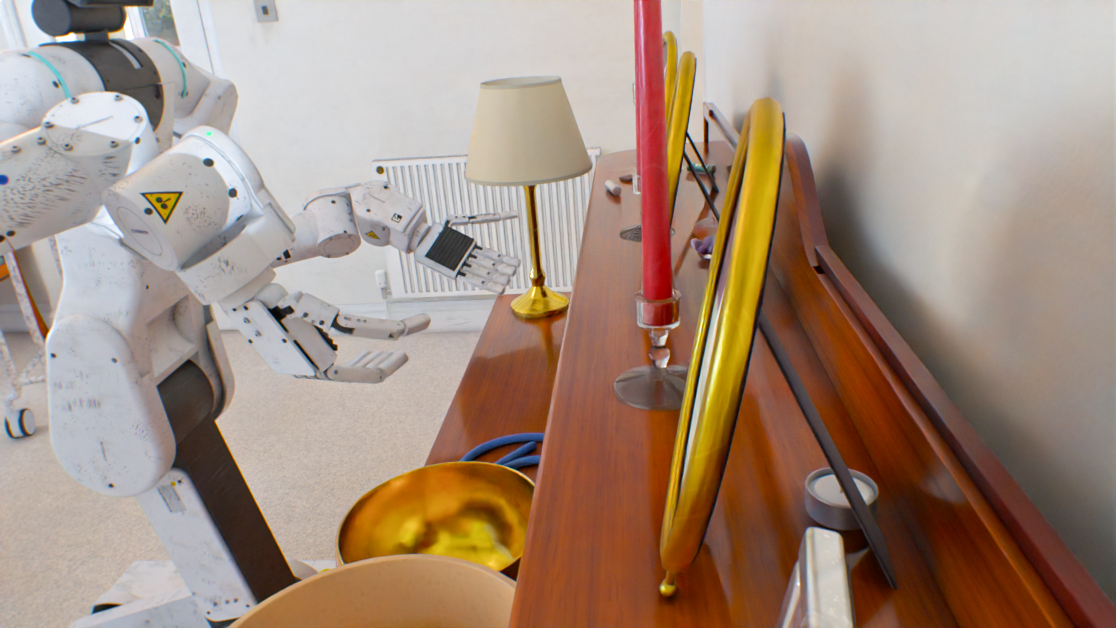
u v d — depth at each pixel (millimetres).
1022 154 390
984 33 426
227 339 3592
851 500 357
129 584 1464
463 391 1287
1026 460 397
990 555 308
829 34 760
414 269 3305
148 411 978
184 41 3173
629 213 1040
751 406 538
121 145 588
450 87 3095
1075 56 339
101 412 976
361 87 3123
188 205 579
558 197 3146
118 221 600
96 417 979
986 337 439
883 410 442
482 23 2992
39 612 1952
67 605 1970
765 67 1128
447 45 3034
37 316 3688
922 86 521
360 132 3194
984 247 437
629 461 486
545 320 1549
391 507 831
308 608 580
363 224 1306
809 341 629
